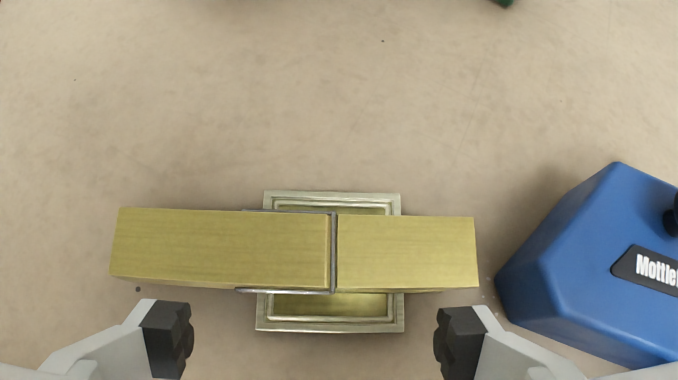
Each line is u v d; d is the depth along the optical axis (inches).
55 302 6.47
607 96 8.66
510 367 3.64
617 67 9.05
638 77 8.99
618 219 5.56
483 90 8.47
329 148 7.80
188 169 7.53
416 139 7.95
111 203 7.22
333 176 7.59
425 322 6.68
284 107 8.10
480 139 8.02
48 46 8.61
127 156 7.58
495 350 3.80
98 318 6.43
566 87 8.67
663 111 8.64
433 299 6.82
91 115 7.90
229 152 7.69
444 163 7.78
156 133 7.79
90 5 9.12
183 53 8.54
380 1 9.32
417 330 6.62
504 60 8.83
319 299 6.31
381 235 5.93
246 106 8.08
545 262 5.30
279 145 7.78
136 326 3.78
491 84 8.55
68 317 6.39
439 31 9.04
